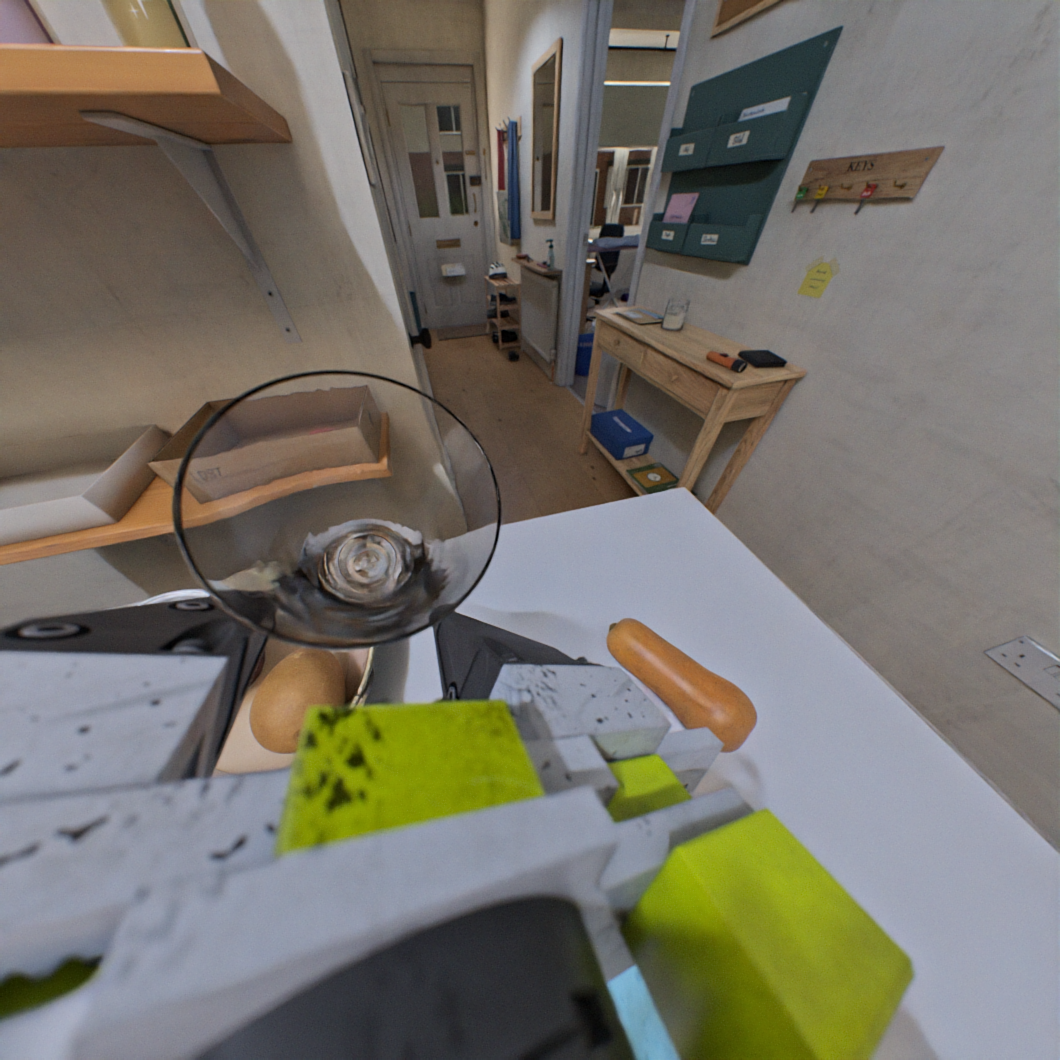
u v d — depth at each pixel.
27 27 0.204
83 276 0.379
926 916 0.209
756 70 0.917
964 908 0.211
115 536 0.388
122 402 0.472
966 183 0.630
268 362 0.486
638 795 0.067
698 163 1.081
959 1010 0.185
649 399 1.695
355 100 0.354
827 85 0.790
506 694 0.073
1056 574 0.625
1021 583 0.668
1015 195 0.583
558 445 2.153
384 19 2.644
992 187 0.604
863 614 0.956
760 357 0.978
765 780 0.260
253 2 0.294
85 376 0.442
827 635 0.342
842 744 0.275
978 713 0.768
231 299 0.427
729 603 0.373
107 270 0.381
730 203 1.066
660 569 0.410
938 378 0.717
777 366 0.958
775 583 0.389
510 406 2.588
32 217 0.342
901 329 0.756
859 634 0.977
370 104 2.915
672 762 0.086
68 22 0.279
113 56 0.187
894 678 0.915
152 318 0.420
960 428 0.702
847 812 0.245
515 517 1.679
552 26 1.821
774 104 0.890
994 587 0.704
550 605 0.379
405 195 3.381
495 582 0.405
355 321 0.479
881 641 0.926
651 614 0.366
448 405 2.642
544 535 0.458
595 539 0.450
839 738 0.278
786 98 0.863
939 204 0.666
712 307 1.223
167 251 0.383
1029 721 0.696
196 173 0.319
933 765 0.263
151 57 0.190
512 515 1.690
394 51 2.751
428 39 2.763
